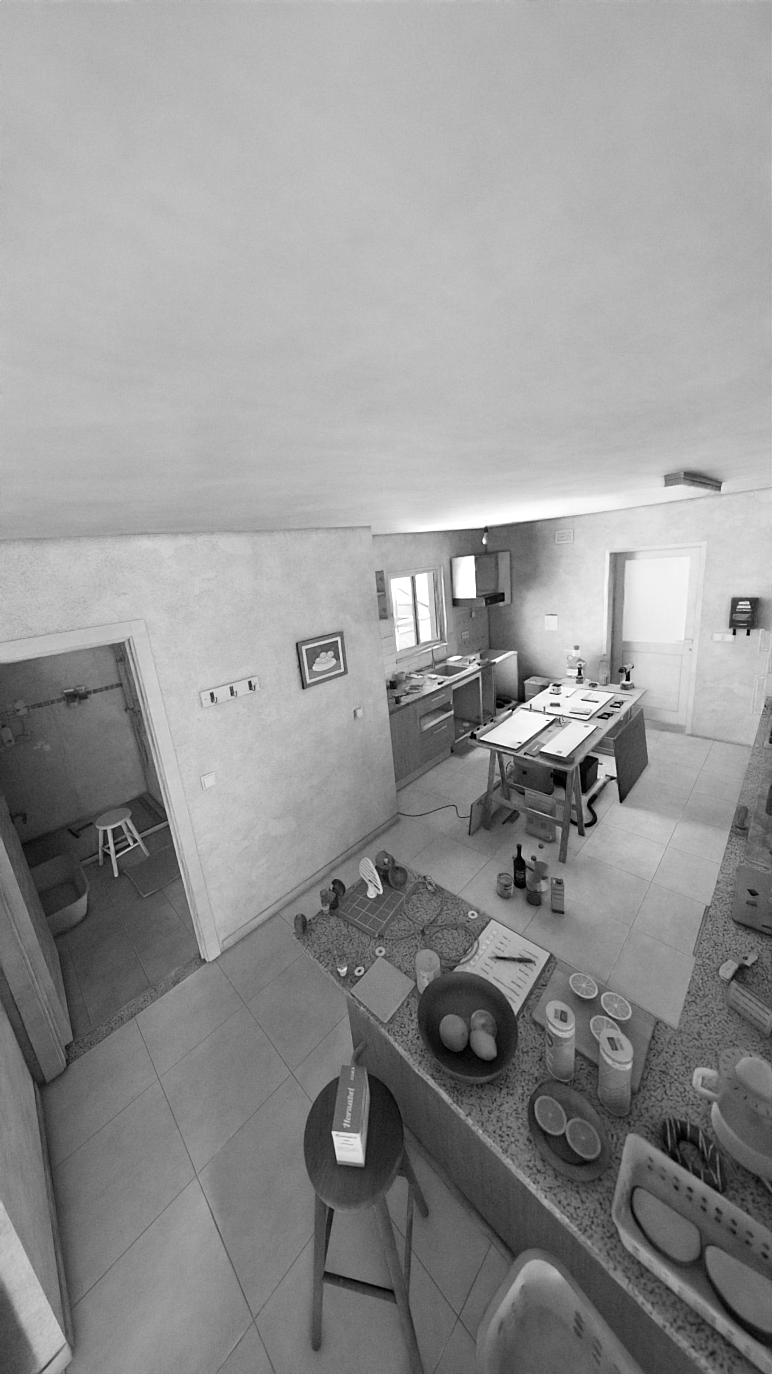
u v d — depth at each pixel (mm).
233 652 2415
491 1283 1305
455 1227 1421
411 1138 1466
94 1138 1754
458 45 197
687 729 4538
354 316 406
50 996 2048
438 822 3548
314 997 2226
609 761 4199
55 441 653
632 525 4464
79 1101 1886
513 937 1446
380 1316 1270
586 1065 1079
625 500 3339
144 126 217
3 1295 1122
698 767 3929
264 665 2565
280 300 370
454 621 5406
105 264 306
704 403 839
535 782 3636
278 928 2677
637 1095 1011
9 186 240
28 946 1966
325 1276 1193
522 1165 918
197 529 2069
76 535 1794
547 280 383
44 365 433
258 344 438
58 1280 1359
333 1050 1975
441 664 5090
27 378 455
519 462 1247
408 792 4044
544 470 1443
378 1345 1223
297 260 324
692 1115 967
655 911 2506
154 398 539
